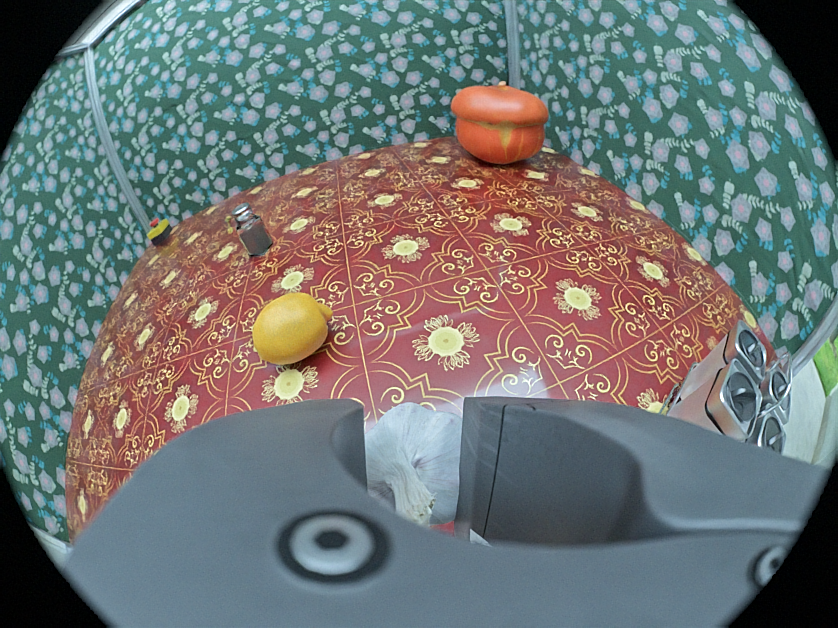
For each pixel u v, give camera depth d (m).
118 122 0.352
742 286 0.260
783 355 0.071
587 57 0.393
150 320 0.394
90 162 0.315
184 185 0.655
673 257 0.355
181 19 0.223
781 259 0.150
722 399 0.096
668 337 0.260
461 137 0.594
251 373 0.297
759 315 0.223
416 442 0.092
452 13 0.493
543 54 0.518
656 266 0.344
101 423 0.236
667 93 0.261
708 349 0.234
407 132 0.796
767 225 0.167
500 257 0.384
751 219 0.202
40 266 0.177
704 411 0.112
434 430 0.097
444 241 0.420
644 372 0.240
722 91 0.133
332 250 0.439
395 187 0.574
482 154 0.583
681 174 0.335
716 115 0.181
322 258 0.428
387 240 0.438
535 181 0.549
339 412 0.051
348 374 0.287
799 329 0.117
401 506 0.063
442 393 0.263
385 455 0.090
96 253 0.413
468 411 0.081
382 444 0.094
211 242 0.550
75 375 0.284
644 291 0.314
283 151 0.722
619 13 0.211
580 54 0.405
